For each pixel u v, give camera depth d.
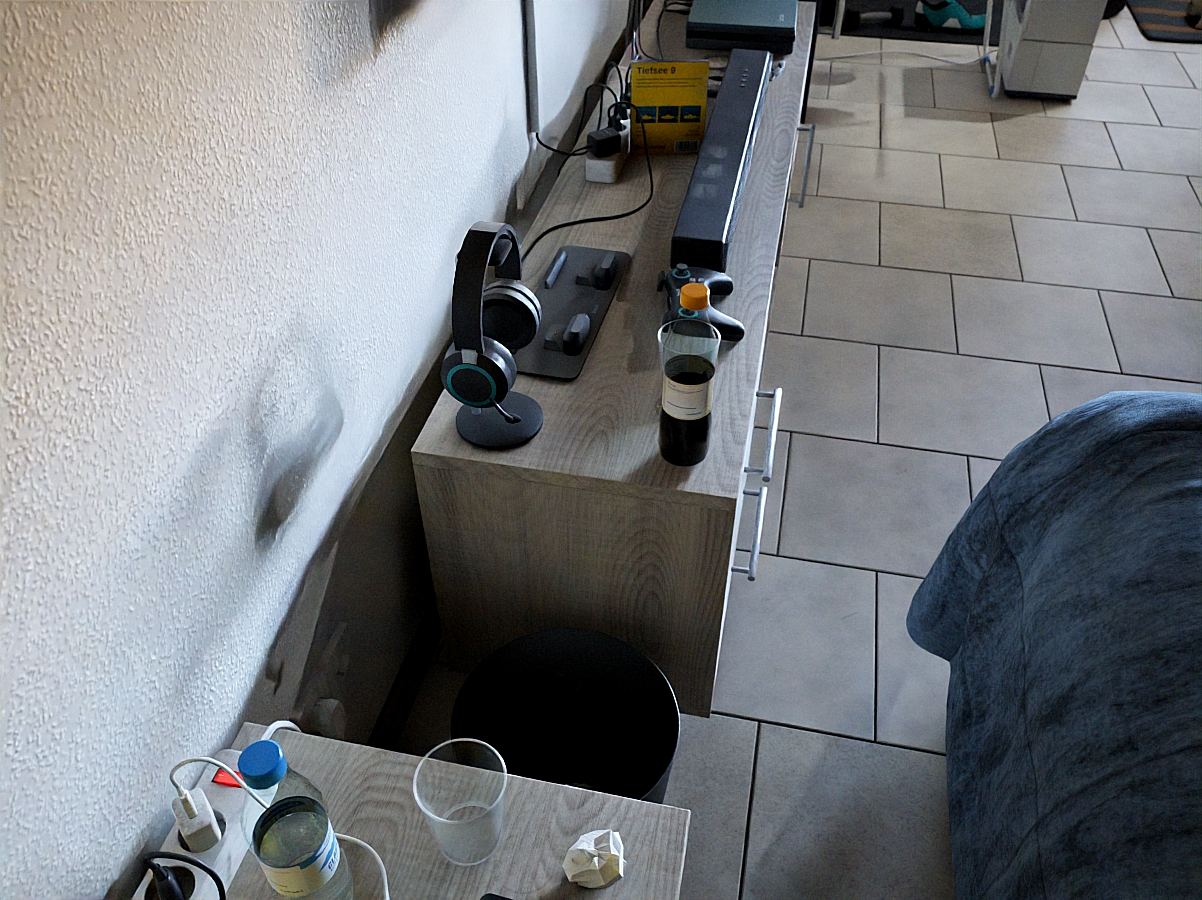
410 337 1.323
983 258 2.511
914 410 2.058
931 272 2.461
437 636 1.601
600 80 2.280
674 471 1.185
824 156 2.949
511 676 1.290
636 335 1.396
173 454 0.826
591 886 0.840
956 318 2.310
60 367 0.680
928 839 1.363
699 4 2.270
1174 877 0.818
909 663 1.582
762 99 1.999
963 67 3.474
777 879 1.321
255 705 1.033
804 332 2.269
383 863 0.867
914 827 1.376
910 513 1.833
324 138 1.009
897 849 1.352
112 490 0.754
